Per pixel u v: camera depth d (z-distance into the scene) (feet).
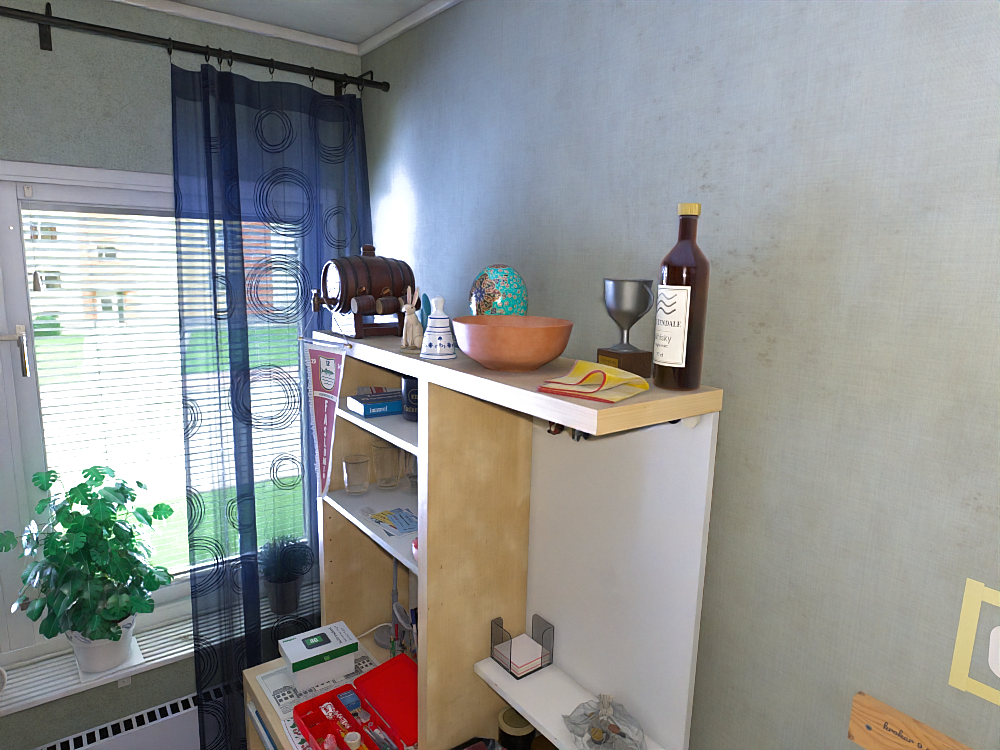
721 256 3.389
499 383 3.343
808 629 3.175
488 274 4.229
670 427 3.546
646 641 3.829
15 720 5.591
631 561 3.872
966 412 2.553
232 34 5.788
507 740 4.705
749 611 3.438
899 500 2.784
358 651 5.843
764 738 3.428
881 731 2.858
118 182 5.466
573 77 4.144
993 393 2.475
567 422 2.943
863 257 2.817
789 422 3.163
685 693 3.622
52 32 5.008
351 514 5.156
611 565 4.013
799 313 3.074
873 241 2.778
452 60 5.225
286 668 5.570
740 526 3.438
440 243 5.614
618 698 4.065
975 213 2.470
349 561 5.884
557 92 4.275
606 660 4.124
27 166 5.074
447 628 4.349
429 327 4.061
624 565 3.922
